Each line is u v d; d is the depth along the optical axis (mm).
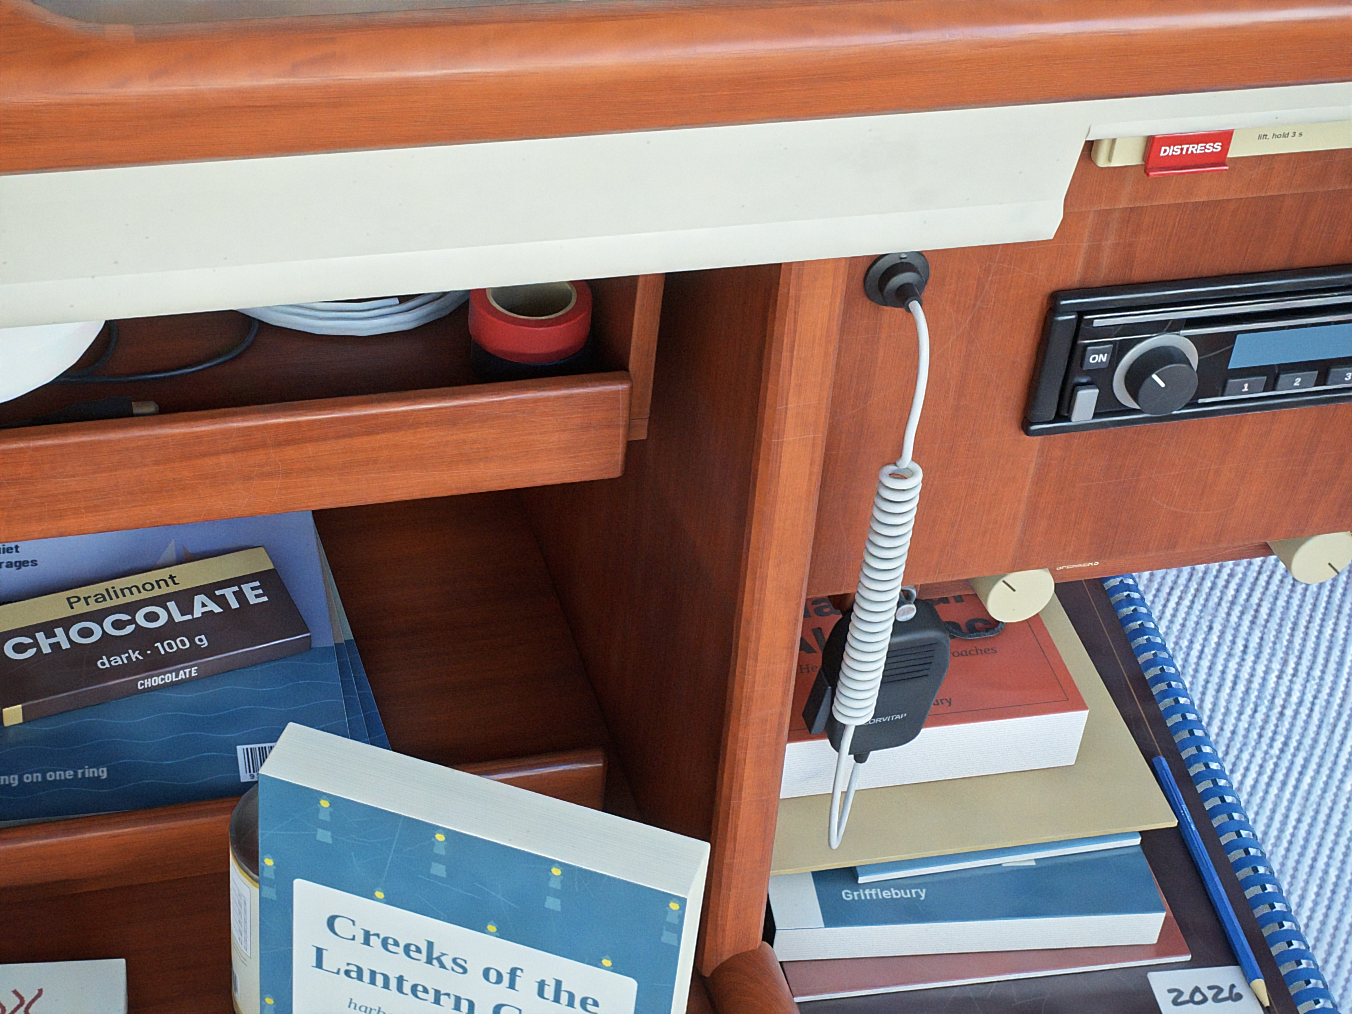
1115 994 1267
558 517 1408
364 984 1035
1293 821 1401
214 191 693
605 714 1354
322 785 977
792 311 1007
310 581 1391
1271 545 1252
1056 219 788
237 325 1167
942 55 643
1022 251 1056
